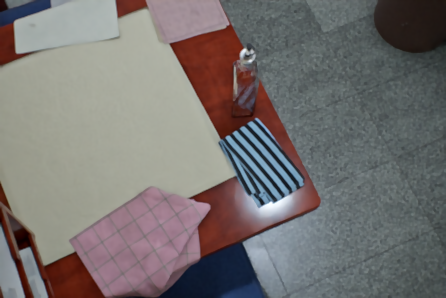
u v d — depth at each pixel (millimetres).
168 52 1685
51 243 1495
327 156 2401
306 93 2495
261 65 2536
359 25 2612
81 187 1548
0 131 1595
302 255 2263
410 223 2314
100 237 1501
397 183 2368
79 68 1665
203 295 1731
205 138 1599
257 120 1612
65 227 1509
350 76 2526
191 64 1683
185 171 1566
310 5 2642
